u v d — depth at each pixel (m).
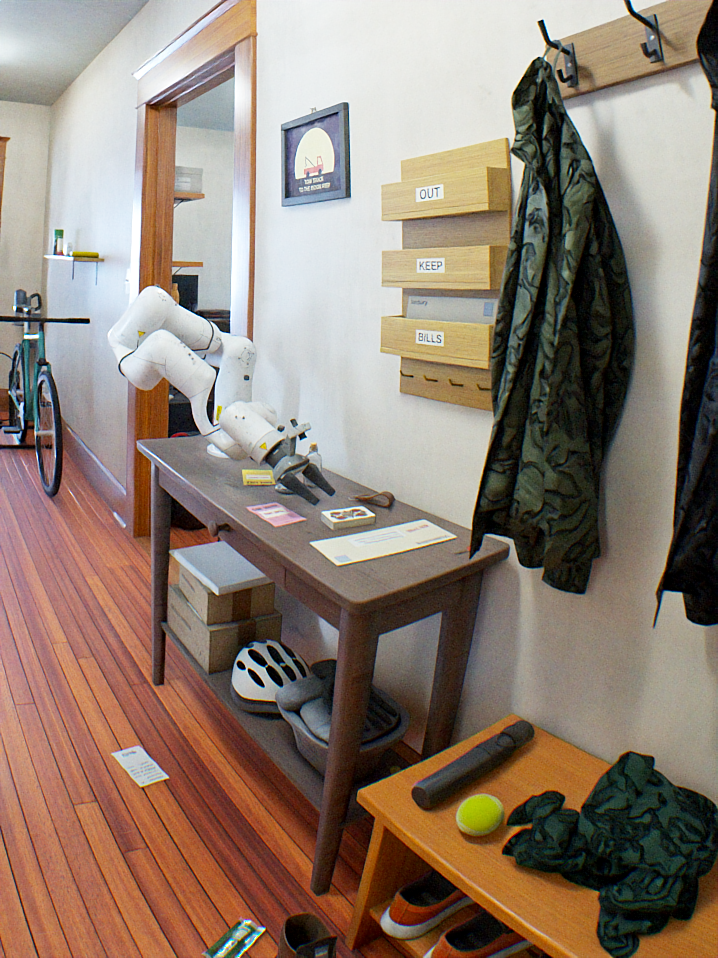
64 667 1.472
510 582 0.864
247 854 0.747
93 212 3.720
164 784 0.980
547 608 0.778
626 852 0.310
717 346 0.540
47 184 5.216
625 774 0.434
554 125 0.884
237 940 0.507
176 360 1.320
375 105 1.457
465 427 1.058
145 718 1.248
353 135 1.524
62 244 4.121
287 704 0.909
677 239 0.746
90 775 0.995
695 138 0.739
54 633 1.666
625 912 0.234
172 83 2.639
